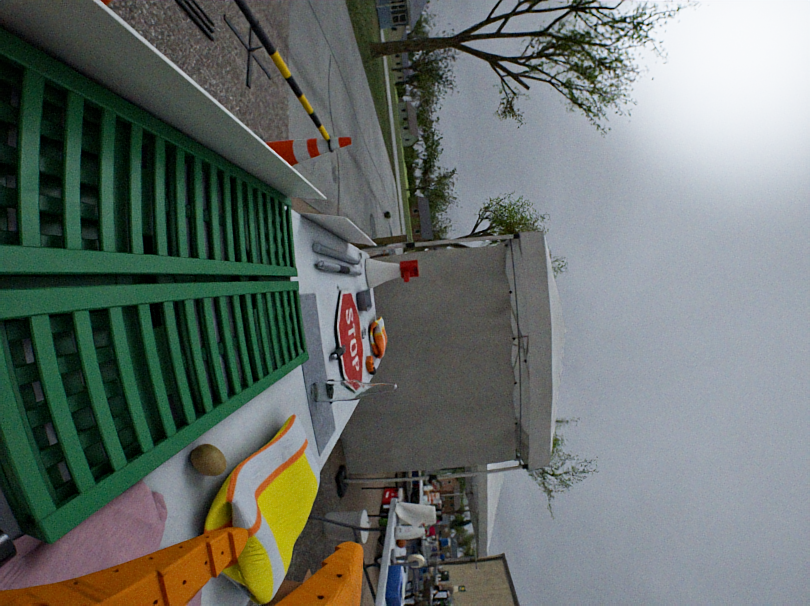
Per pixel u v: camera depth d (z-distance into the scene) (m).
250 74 1.664
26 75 0.121
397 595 1.244
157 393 0.262
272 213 0.647
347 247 1.425
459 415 2.850
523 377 4.403
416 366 2.813
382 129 13.147
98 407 0.190
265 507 0.445
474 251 2.686
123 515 0.198
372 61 10.869
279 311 0.587
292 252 0.675
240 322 0.444
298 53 2.588
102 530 0.176
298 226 0.826
